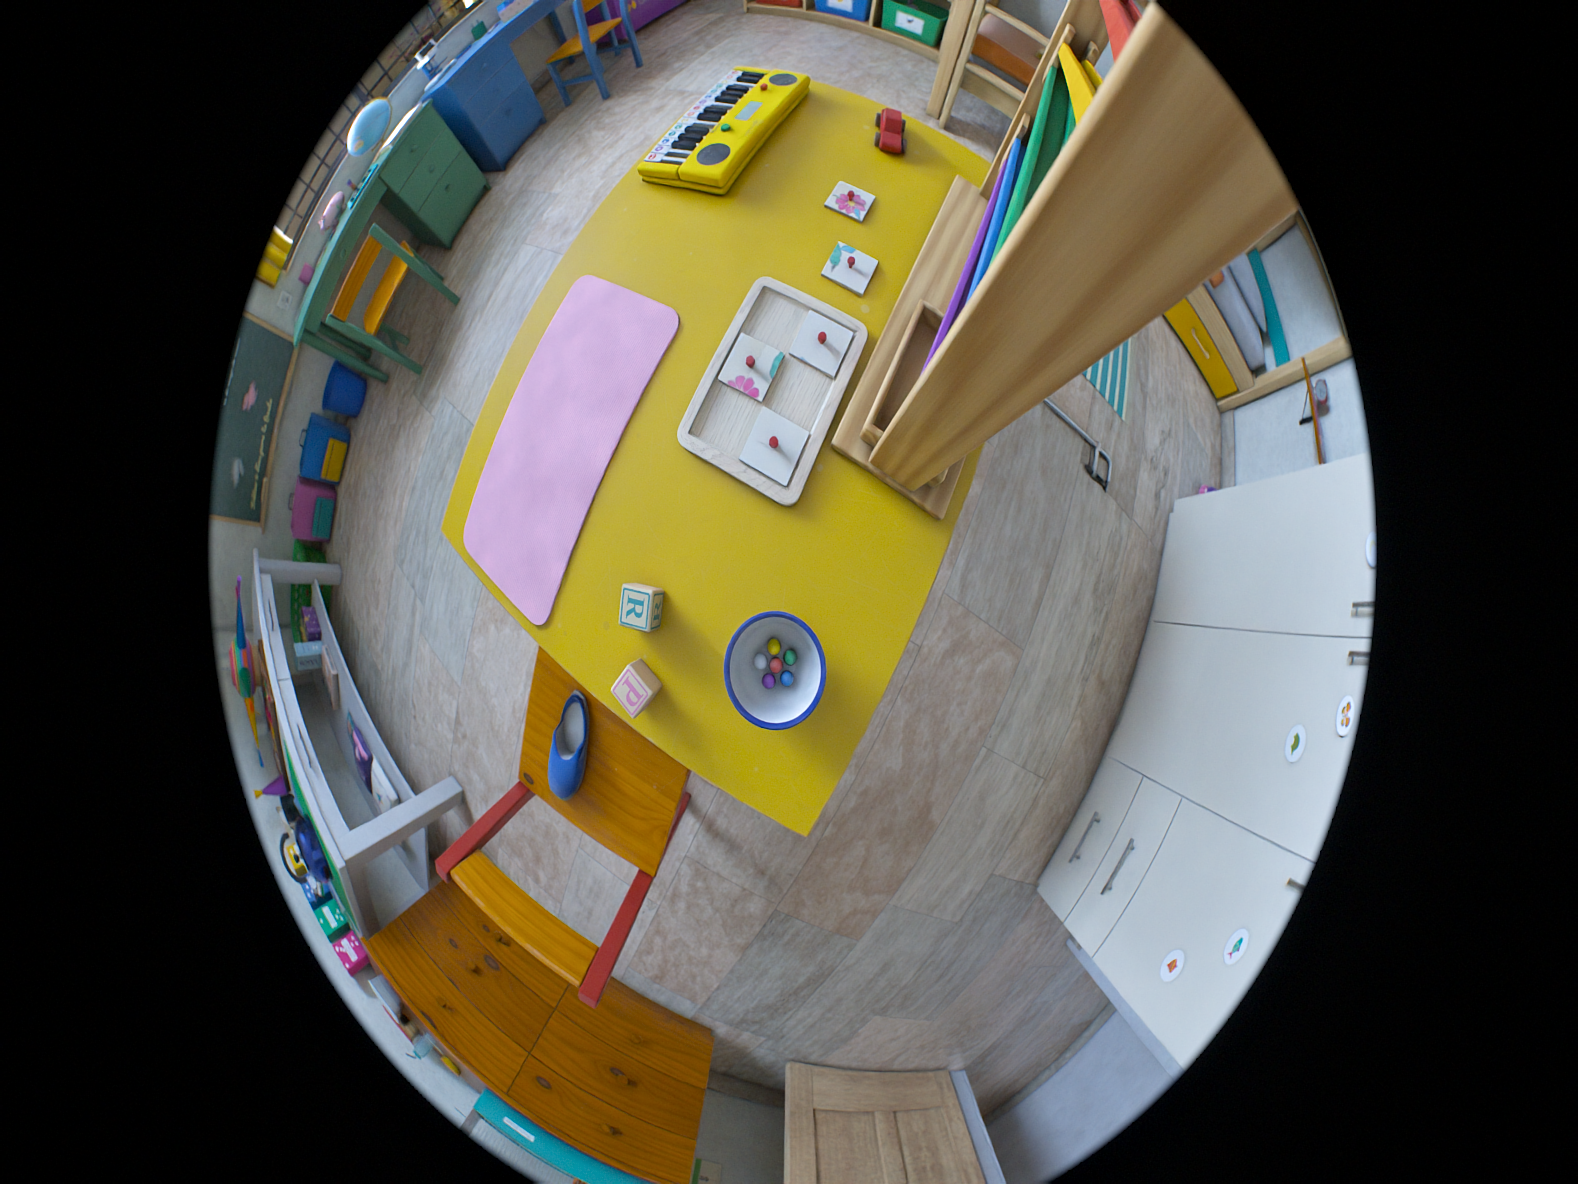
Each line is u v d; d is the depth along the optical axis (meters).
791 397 0.445
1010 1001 0.864
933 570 0.442
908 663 0.933
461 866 0.340
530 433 0.446
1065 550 0.943
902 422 0.301
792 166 0.468
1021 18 0.598
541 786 0.585
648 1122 0.343
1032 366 0.157
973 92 0.803
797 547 0.443
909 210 0.464
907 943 0.893
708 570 0.443
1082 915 0.594
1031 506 0.948
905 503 0.445
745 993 0.883
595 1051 0.510
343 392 0.794
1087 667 0.929
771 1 0.977
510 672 0.930
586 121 1.026
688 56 1.045
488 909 0.314
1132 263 0.073
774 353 0.442
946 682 0.930
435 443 0.961
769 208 0.463
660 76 1.037
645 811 0.585
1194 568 0.715
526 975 0.608
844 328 0.443
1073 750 0.918
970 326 0.164
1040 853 0.903
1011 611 0.937
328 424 0.777
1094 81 0.103
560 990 0.650
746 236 0.461
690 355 0.453
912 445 0.326
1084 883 0.662
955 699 0.928
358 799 0.674
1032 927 0.886
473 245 1.000
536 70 0.916
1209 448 0.962
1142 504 0.949
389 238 0.477
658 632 0.440
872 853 0.910
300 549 0.678
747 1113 0.669
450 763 0.913
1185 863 0.362
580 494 0.443
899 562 0.443
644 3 0.880
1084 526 0.946
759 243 0.460
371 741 0.695
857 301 0.456
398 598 0.938
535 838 0.906
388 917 0.394
